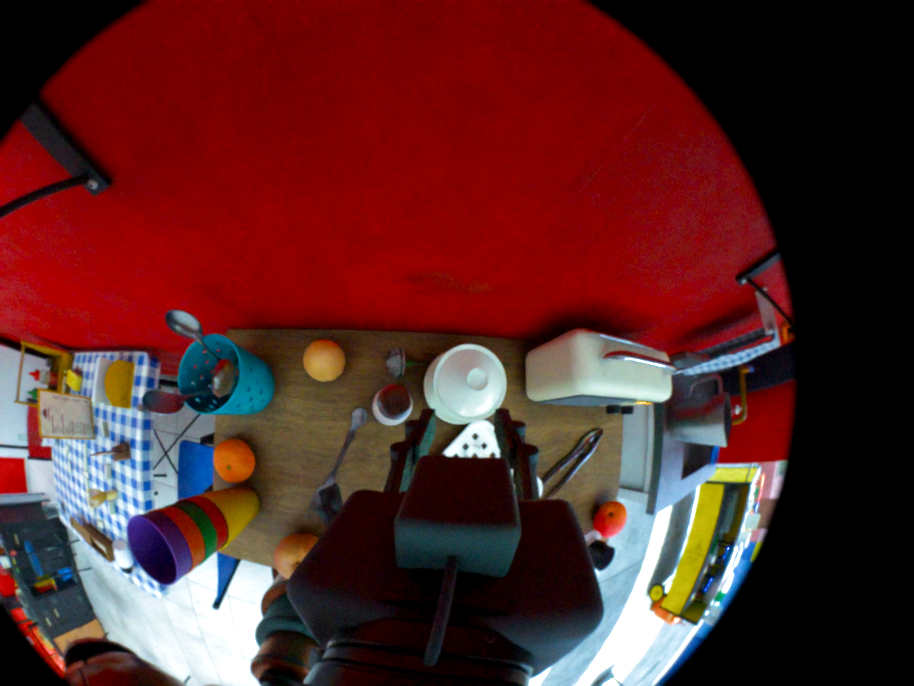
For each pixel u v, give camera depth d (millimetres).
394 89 71
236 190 134
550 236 154
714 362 150
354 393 395
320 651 155
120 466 507
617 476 334
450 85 64
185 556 169
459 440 368
